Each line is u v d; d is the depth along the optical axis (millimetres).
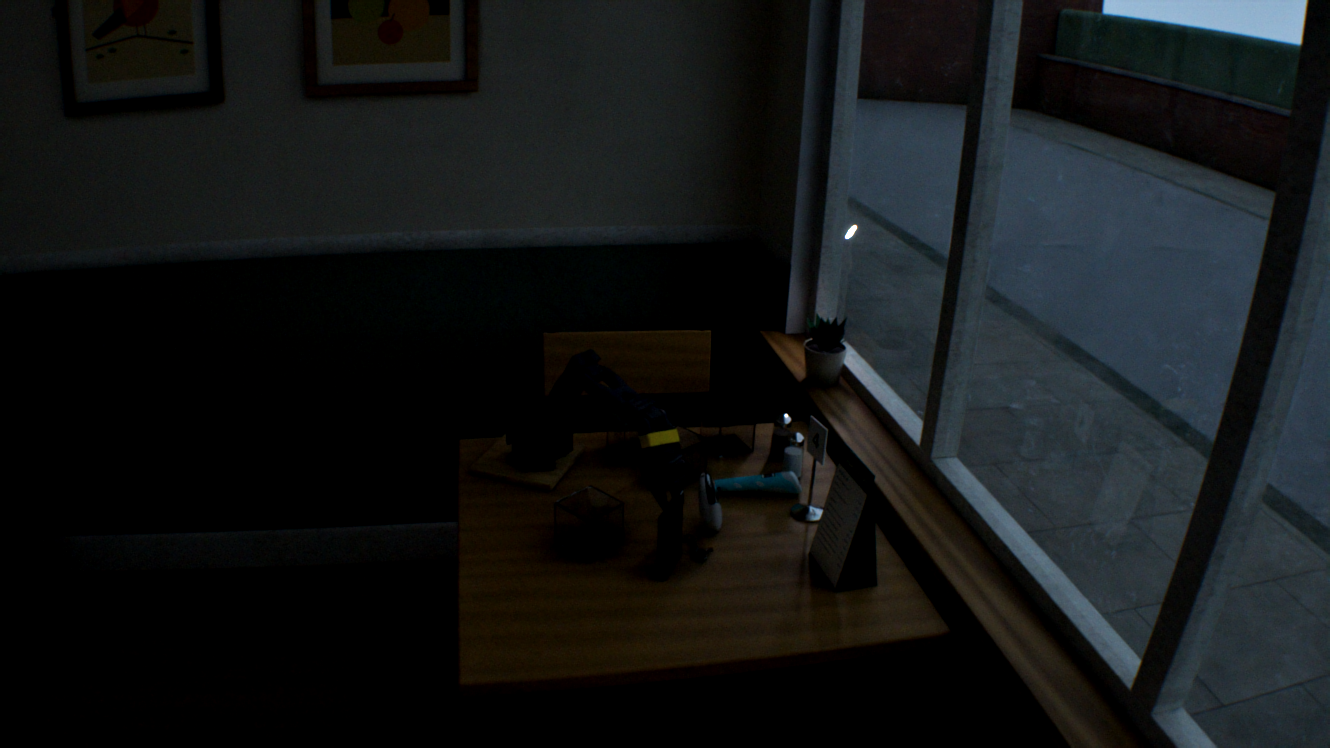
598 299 2464
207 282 2234
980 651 1386
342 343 2373
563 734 2073
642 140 2315
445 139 2218
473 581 1385
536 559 1447
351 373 2411
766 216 2397
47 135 1995
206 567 2547
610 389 1535
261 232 2214
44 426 2284
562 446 1662
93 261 2140
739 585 1406
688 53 2247
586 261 2415
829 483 1700
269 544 2557
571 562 1444
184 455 2404
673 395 2620
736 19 2233
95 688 2045
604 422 2613
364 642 2321
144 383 2301
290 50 2055
